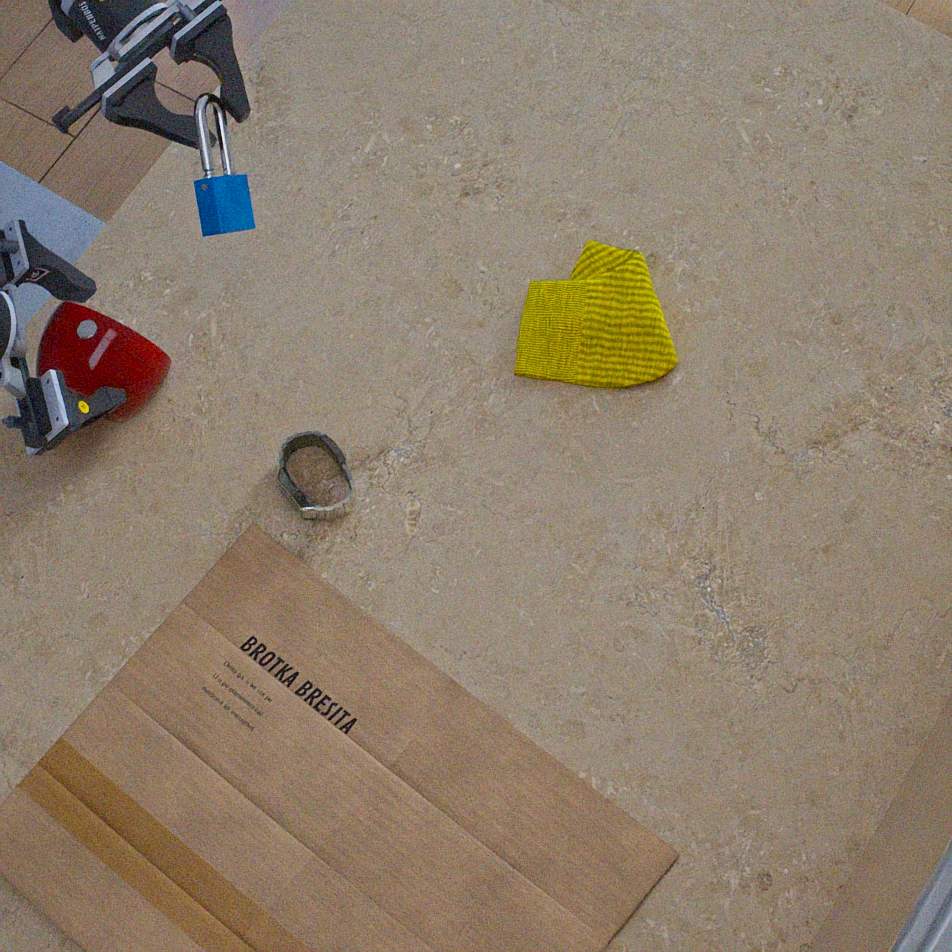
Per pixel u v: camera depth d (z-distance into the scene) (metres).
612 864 1.197
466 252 1.377
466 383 1.335
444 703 1.241
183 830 1.209
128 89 1.204
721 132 1.415
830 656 1.253
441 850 1.203
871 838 1.203
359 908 1.188
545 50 1.446
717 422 1.321
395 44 1.451
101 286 1.371
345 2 1.468
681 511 1.296
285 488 1.282
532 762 1.225
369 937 1.181
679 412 1.324
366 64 1.444
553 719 1.240
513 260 1.373
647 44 1.448
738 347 1.344
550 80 1.435
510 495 1.302
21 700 1.249
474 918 1.185
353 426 1.324
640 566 1.281
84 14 1.208
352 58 1.446
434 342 1.348
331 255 1.377
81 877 1.197
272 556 1.283
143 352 1.263
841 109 1.423
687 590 1.273
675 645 1.258
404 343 1.348
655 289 1.363
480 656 1.257
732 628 1.262
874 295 1.359
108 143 2.292
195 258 1.378
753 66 1.439
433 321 1.355
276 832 1.208
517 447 1.316
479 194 1.396
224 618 1.266
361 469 1.311
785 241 1.377
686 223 1.384
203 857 1.202
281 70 1.443
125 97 1.212
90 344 1.248
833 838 1.205
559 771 1.222
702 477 1.305
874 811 1.211
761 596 1.271
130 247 1.383
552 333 1.336
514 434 1.320
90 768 1.226
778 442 1.315
